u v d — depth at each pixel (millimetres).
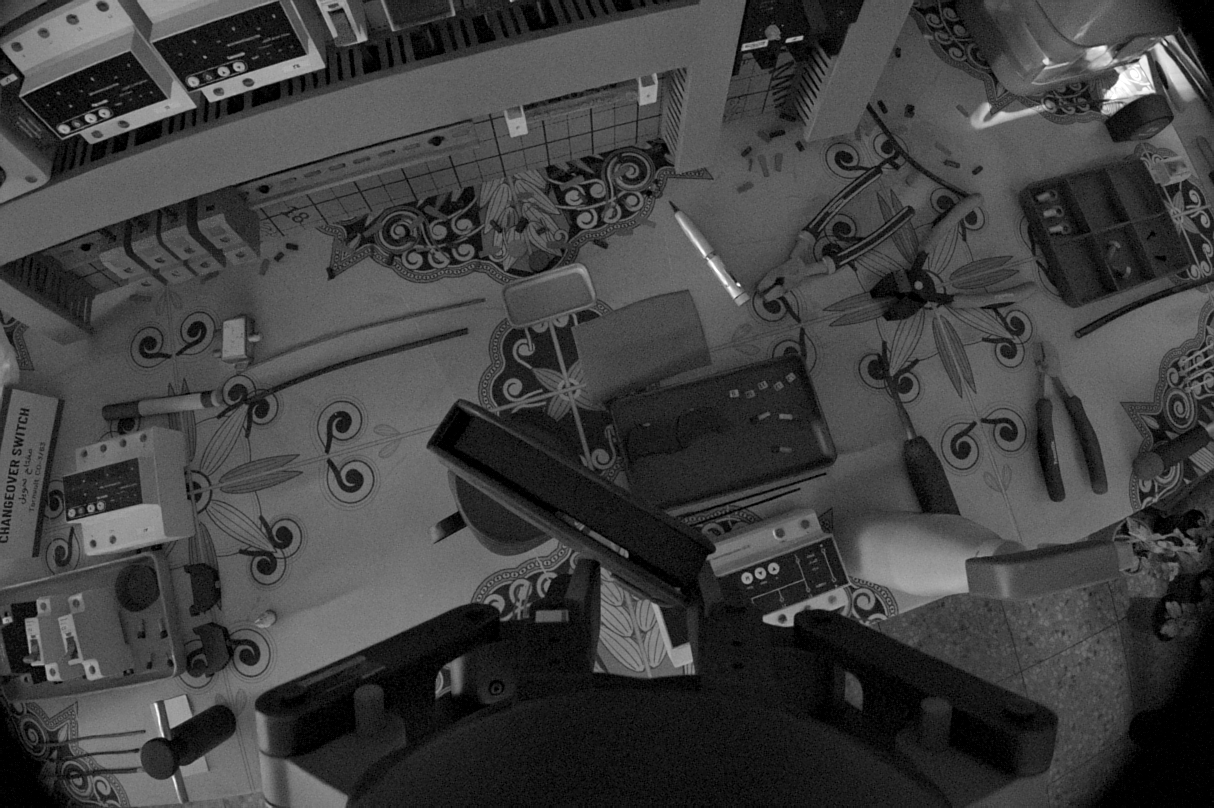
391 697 106
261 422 595
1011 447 585
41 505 568
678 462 580
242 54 366
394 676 107
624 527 155
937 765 84
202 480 581
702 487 575
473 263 632
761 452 582
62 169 468
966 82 683
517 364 607
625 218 642
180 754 448
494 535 428
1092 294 617
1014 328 613
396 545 568
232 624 550
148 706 531
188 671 539
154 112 403
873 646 113
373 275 629
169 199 469
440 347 611
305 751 90
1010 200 647
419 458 586
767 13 459
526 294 619
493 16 455
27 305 519
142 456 537
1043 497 573
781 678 125
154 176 444
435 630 126
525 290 620
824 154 659
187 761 458
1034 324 614
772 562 494
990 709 86
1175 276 627
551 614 134
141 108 375
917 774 74
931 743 88
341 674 104
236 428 593
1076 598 1251
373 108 453
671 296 621
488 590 558
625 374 603
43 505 571
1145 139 669
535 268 617
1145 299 611
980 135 666
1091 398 595
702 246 620
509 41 439
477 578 561
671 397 594
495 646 130
